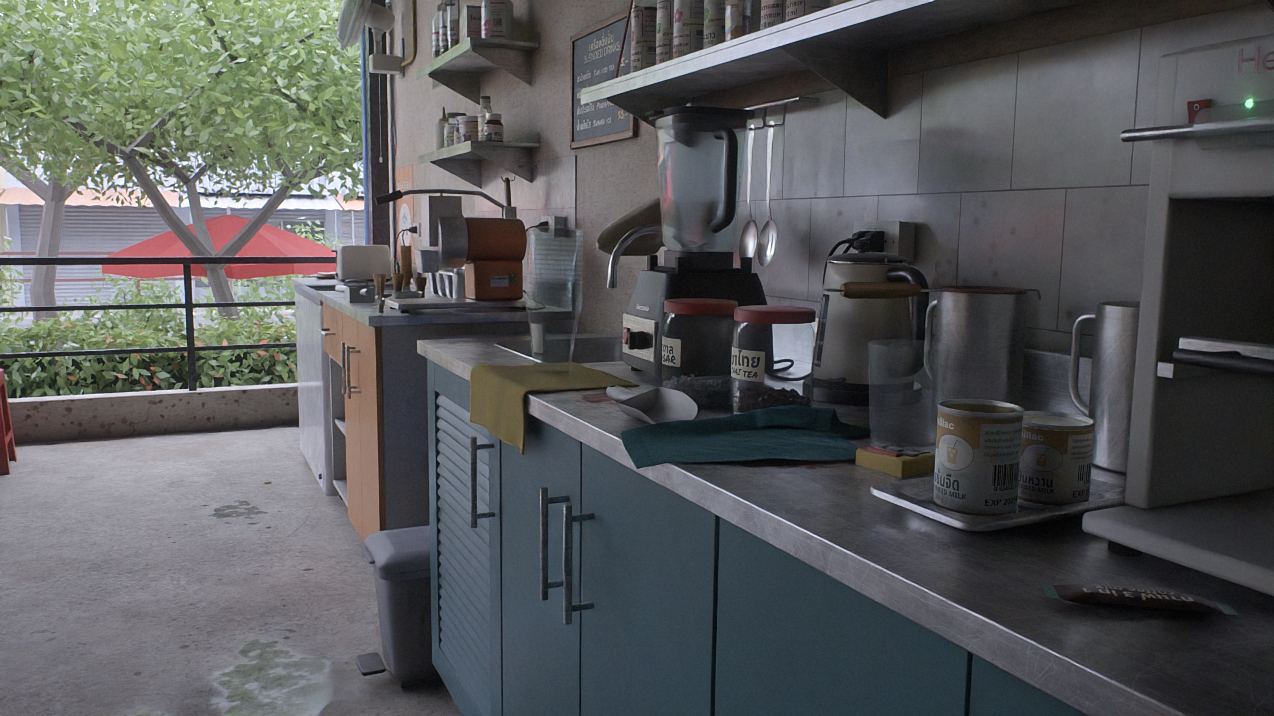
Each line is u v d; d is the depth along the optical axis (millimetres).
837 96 1781
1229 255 797
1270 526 752
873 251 1627
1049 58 1346
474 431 1890
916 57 1593
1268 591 653
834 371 1437
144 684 2377
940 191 1551
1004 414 828
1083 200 1306
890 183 1659
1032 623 635
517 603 1652
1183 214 767
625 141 2639
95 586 3016
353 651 2579
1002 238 1438
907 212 1624
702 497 994
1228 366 678
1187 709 521
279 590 3004
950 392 1245
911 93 1602
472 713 1964
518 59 3266
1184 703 528
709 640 1036
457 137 3570
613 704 1286
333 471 3866
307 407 4360
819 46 1587
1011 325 1206
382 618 2433
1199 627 631
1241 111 694
